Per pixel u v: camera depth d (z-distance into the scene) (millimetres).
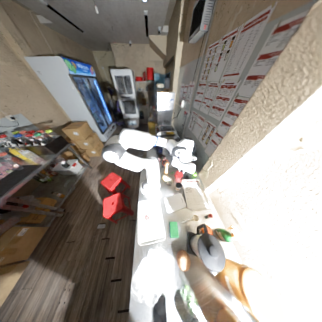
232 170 580
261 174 474
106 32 2029
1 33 1161
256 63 455
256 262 505
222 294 407
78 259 938
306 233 323
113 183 1252
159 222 642
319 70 231
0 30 1142
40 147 1102
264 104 366
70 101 1851
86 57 2915
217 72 739
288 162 369
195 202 738
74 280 827
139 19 1610
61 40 2051
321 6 218
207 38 816
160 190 844
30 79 1486
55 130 1901
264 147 417
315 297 301
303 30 250
